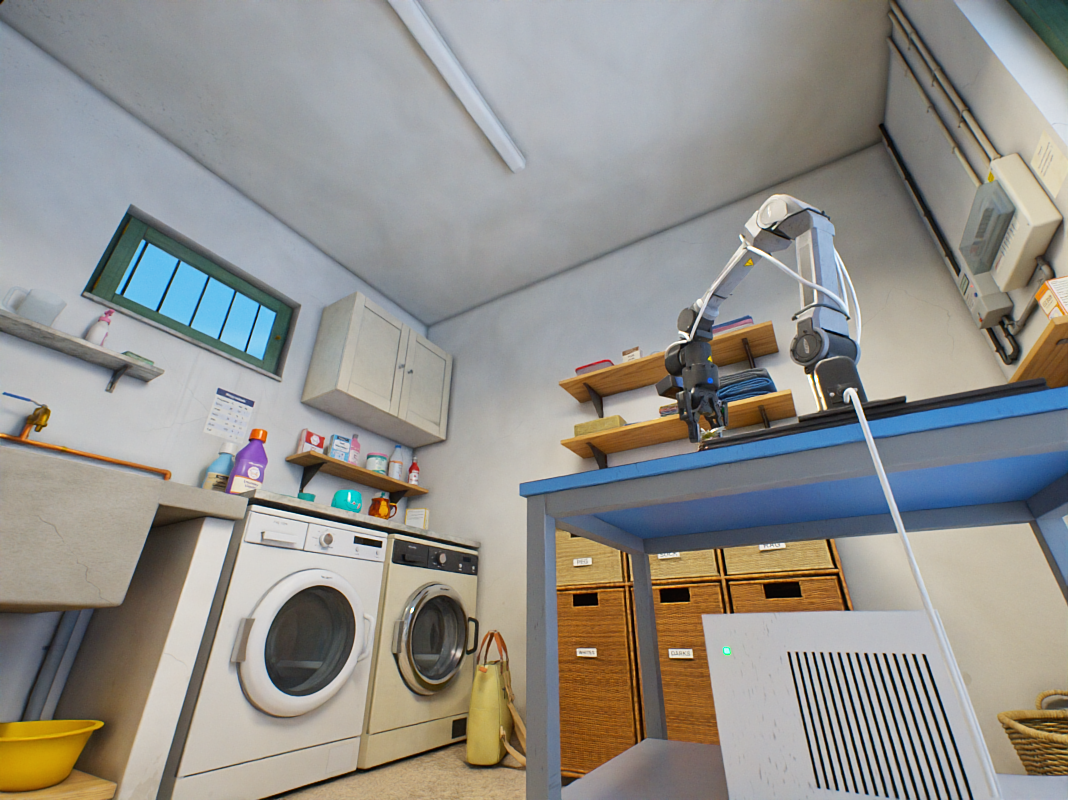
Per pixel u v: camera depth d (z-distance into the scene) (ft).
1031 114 3.768
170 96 6.522
